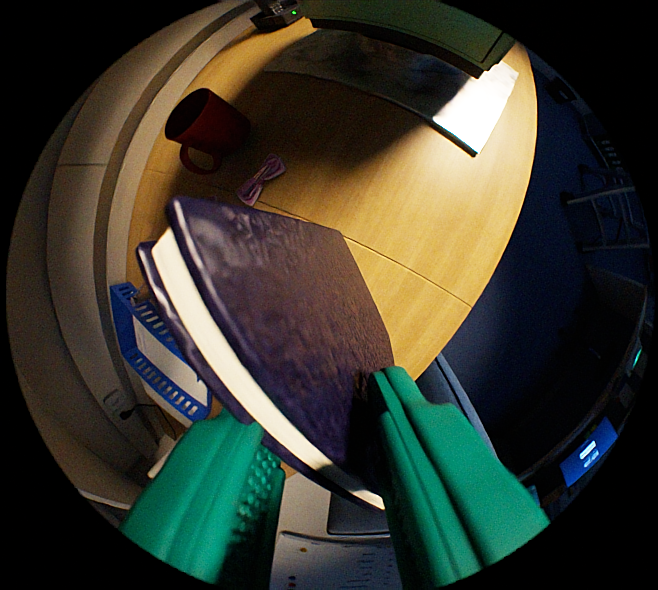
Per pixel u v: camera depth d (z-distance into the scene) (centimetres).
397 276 23.1
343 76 14.5
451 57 6.1
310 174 21.0
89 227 16.1
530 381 97.7
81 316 19.0
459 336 99.0
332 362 5.3
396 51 9.2
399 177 19.5
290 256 5.7
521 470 50.9
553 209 61.6
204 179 23.0
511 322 90.0
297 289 5.2
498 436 115.7
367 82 14.5
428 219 20.4
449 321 23.5
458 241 20.4
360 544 39.9
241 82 16.5
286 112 18.4
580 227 55.2
